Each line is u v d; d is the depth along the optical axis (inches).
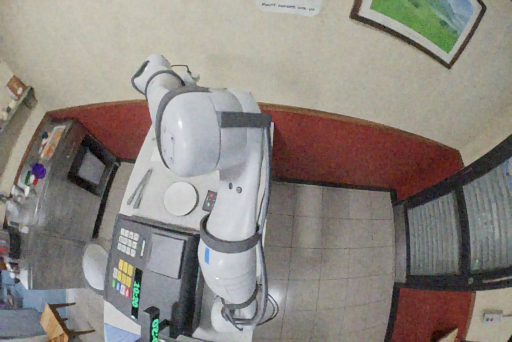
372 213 62.74
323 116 33.30
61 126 37.87
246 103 6.60
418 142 33.42
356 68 22.12
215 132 5.64
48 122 38.30
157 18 17.75
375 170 50.82
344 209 63.90
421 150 35.87
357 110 30.14
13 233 18.91
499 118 12.78
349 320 44.47
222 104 5.89
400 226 55.53
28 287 15.60
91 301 43.14
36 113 31.83
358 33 16.90
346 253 56.43
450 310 17.40
